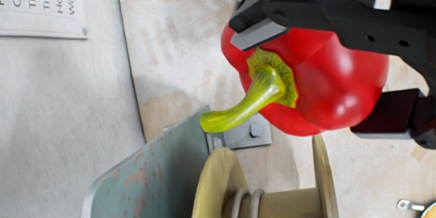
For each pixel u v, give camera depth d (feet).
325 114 0.442
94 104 1.237
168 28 1.483
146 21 1.495
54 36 1.021
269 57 0.490
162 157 0.857
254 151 1.502
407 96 0.461
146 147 0.782
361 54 0.439
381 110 0.498
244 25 0.430
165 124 1.555
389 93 0.500
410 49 0.249
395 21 0.238
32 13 0.914
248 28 0.431
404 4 0.239
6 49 0.812
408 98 0.457
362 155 1.419
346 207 1.467
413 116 0.438
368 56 0.446
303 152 1.464
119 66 1.472
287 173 1.491
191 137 1.110
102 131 1.264
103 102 1.302
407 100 0.457
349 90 0.428
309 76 0.447
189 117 1.127
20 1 0.860
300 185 1.489
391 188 1.416
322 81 0.435
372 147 1.406
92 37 1.276
